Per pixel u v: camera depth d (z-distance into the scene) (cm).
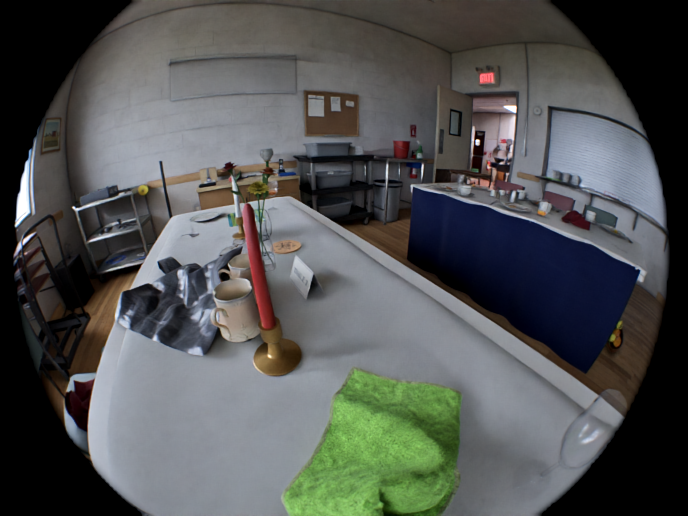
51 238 123.9
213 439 22.4
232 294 40.9
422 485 13.5
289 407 28.0
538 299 112.7
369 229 310.4
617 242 82.6
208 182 227.8
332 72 263.1
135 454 16.5
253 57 213.3
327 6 207.5
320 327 42.9
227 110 228.2
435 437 19.4
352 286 55.1
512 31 189.6
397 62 294.5
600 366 87.4
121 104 163.8
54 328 93.0
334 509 13.4
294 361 34.8
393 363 34.9
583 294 87.2
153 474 15.2
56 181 129.5
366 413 24.7
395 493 13.2
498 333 38.9
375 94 302.3
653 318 92.8
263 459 21.1
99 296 160.9
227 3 166.0
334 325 43.4
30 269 64.8
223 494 16.2
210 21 169.8
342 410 26.2
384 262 66.4
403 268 63.1
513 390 26.8
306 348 38.1
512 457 18.3
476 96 328.9
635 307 121.4
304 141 286.3
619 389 63.9
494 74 267.4
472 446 21.3
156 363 31.4
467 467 18.9
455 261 167.7
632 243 82.2
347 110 293.6
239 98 228.7
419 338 39.3
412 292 51.5
